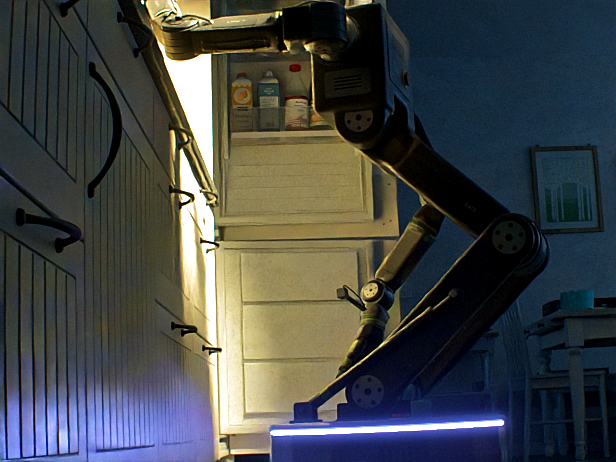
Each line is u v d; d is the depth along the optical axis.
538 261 2.304
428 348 2.225
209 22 2.362
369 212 3.711
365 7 2.392
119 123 1.351
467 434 2.161
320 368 3.629
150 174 1.893
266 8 3.844
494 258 2.211
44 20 1.118
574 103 6.951
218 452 3.004
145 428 1.714
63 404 1.148
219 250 3.671
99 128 1.423
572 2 6.088
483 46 6.817
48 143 1.129
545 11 6.228
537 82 6.976
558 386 5.566
